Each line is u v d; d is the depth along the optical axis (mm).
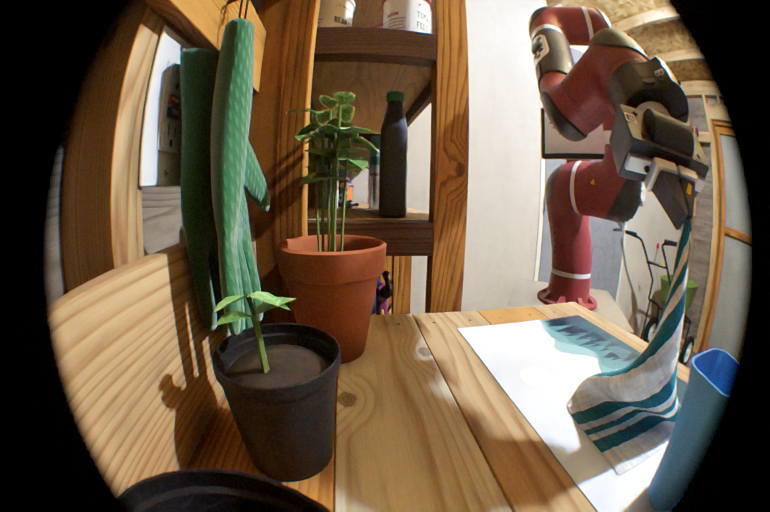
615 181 575
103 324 92
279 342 227
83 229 113
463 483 178
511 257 1695
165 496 61
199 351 210
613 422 207
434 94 501
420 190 1549
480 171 1580
